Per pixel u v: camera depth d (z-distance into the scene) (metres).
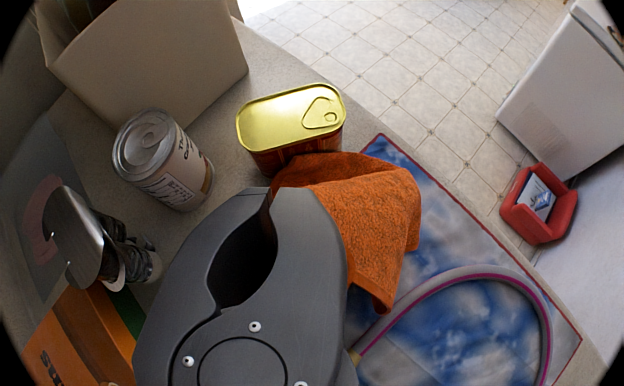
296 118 0.280
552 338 0.254
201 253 0.105
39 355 0.195
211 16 0.276
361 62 1.505
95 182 0.359
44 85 0.403
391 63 1.499
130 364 0.202
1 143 0.367
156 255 0.295
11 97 0.339
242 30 0.427
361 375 0.278
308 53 1.537
